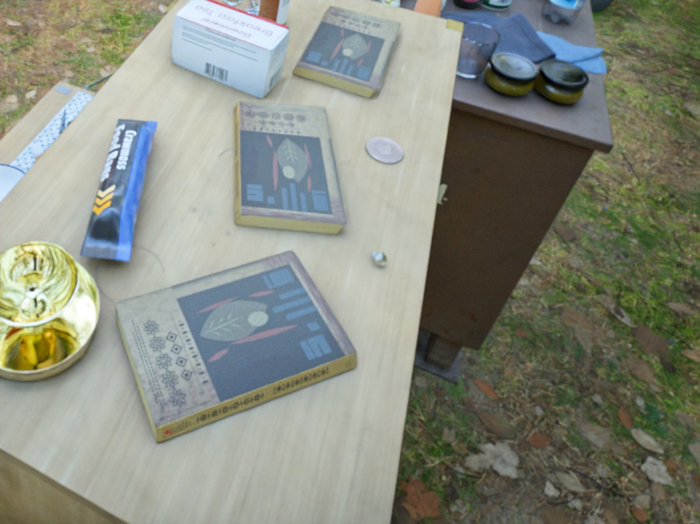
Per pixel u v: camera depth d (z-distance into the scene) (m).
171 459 0.481
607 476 1.503
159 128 0.774
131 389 0.521
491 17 1.495
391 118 0.811
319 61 0.876
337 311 0.588
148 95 0.824
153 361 0.524
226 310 0.565
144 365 0.521
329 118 0.805
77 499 0.464
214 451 0.487
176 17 0.841
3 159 1.260
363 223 0.672
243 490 0.467
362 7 1.029
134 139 0.690
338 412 0.515
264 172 0.702
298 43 0.937
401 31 0.977
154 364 0.522
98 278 0.603
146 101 0.814
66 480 0.467
